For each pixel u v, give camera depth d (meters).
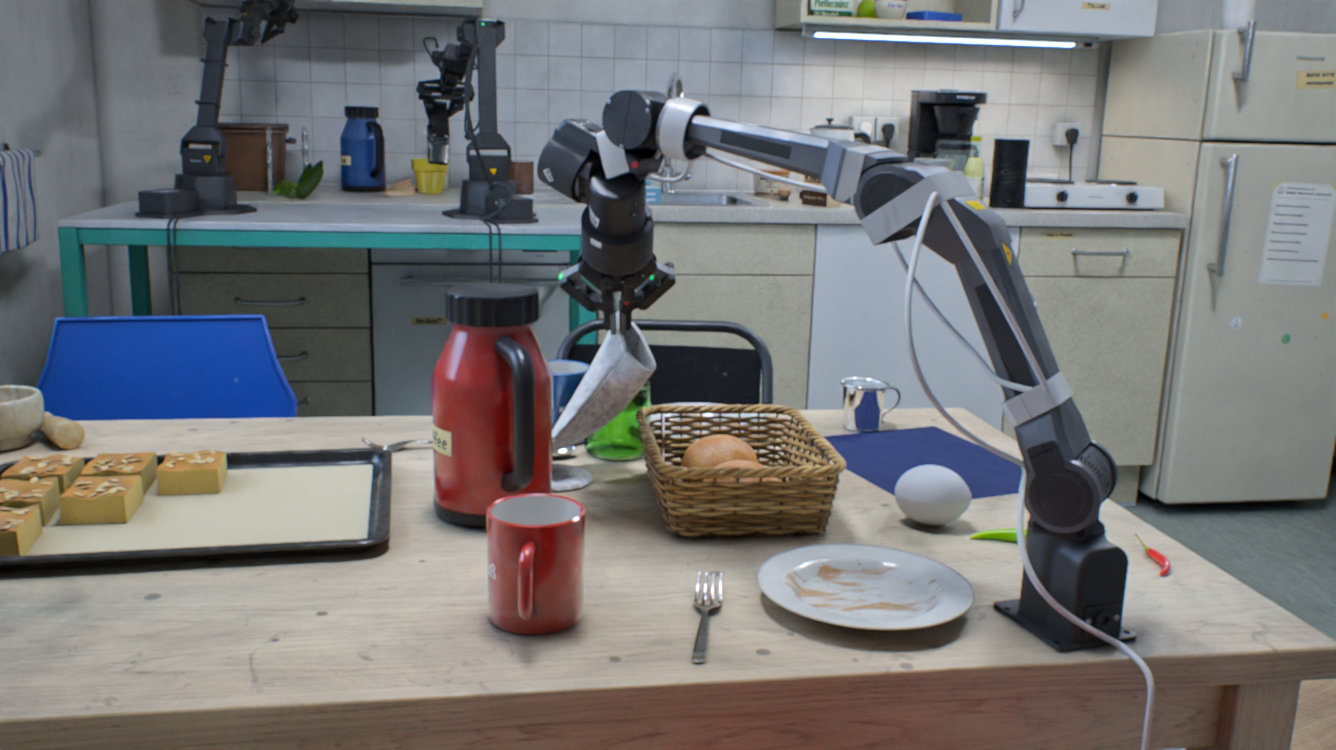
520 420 1.125
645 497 1.316
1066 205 3.441
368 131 3.320
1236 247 3.424
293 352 3.092
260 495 1.275
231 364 2.040
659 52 3.640
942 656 0.952
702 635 0.964
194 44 3.425
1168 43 3.537
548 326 3.187
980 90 3.835
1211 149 3.346
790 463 1.374
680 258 3.208
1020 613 1.027
